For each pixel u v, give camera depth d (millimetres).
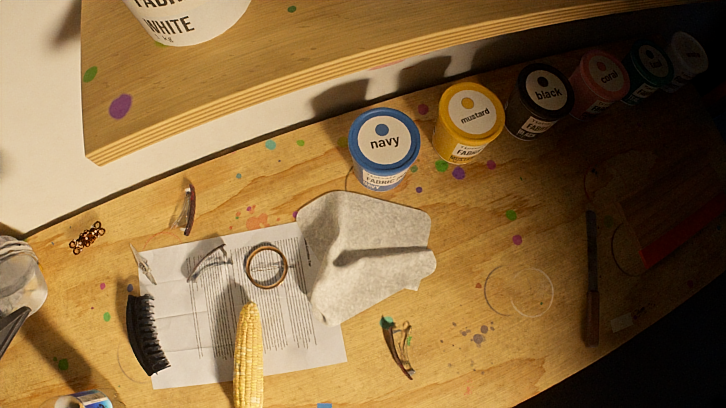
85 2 289
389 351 618
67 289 632
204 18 247
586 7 294
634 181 699
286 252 656
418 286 638
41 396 577
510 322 630
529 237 667
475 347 619
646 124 734
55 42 342
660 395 1404
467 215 676
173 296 633
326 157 700
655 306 634
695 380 1414
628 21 750
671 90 747
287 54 269
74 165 558
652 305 635
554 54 809
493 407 594
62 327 613
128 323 594
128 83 264
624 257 659
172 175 690
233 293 637
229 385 599
